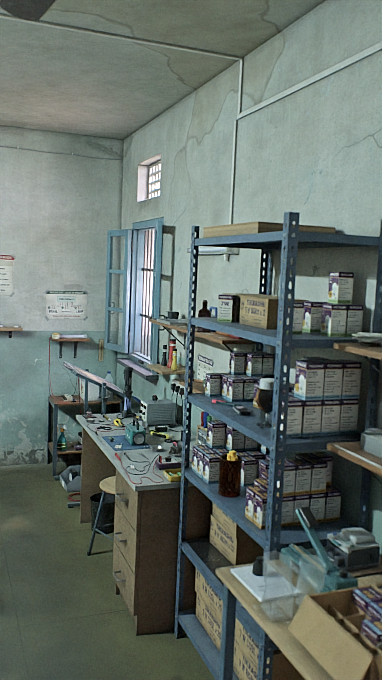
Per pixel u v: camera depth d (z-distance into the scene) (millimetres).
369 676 1427
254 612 1822
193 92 3991
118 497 3158
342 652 1492
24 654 2881
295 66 2819
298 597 1918
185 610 3085
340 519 2444
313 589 1971
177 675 2778
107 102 4334
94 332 5688
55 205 5440
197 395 2923
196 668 2833
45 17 2895
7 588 3456
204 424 3582
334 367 2266
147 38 3101
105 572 3682
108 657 2885
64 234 5495
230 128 3466
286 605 1869
